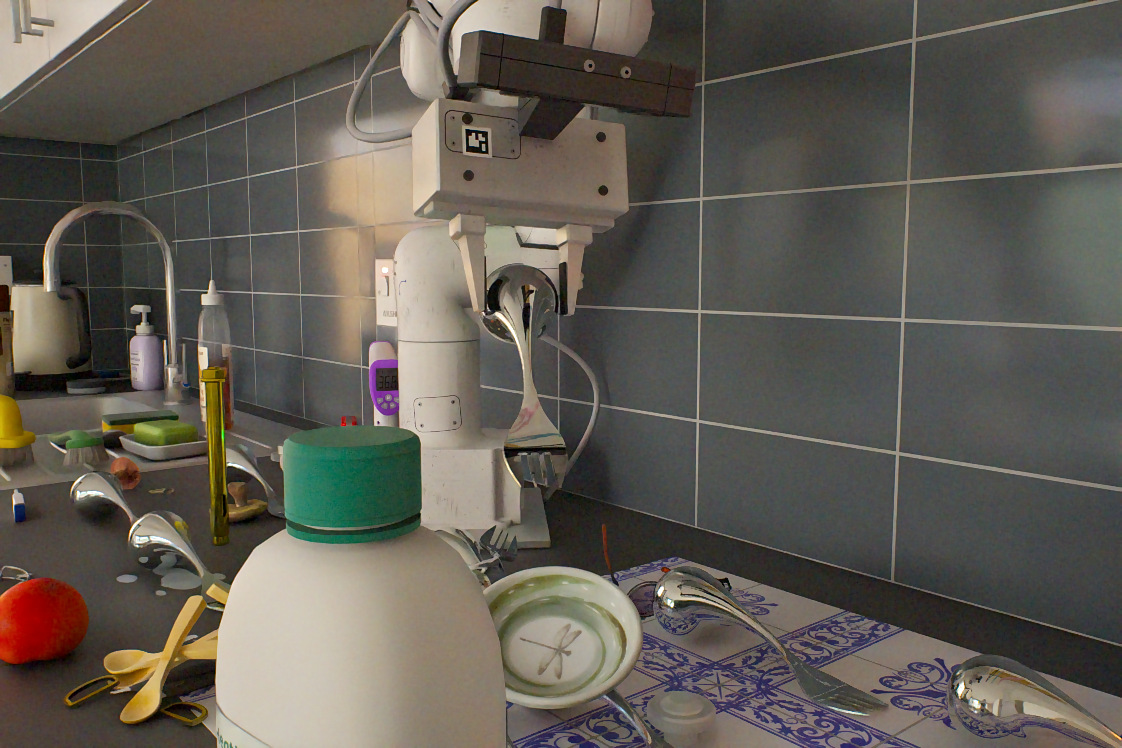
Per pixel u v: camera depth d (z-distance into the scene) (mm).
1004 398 669
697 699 497
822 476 792
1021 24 641
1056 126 629
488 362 1159
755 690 555
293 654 224
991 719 464
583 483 1035
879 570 756
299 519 235
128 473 1070
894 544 744
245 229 1730
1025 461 660
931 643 626
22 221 2233
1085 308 623
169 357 1734
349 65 1380
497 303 543
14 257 2229
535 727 510
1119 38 596
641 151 930
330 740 217
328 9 1141
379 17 1177
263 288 1685
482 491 876
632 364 961
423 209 547
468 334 895
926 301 709
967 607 696
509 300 537
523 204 544
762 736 500
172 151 2014
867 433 756
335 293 1467
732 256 850
